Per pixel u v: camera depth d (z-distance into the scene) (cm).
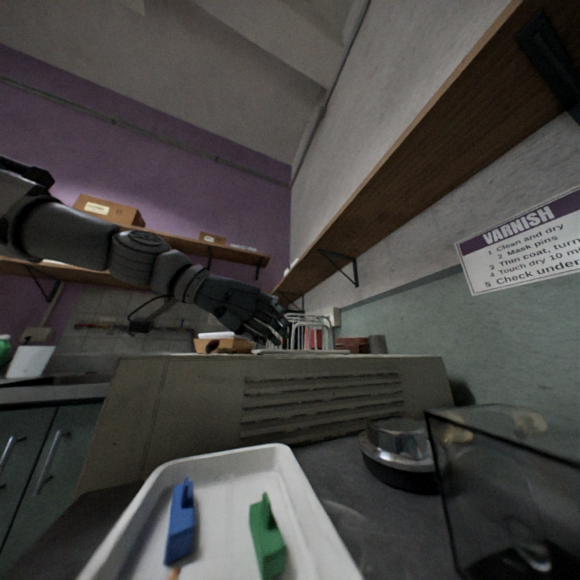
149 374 20.5
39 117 137.5
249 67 154.8
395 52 78.3
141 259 23.8
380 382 32.4
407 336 55.8
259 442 22.6
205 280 26.9
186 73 158.2
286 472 15.7
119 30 137.2
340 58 131.0
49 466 51.1
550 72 28.3
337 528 12.0
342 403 28.5
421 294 53.5
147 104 178.1
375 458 16.8
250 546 10.6
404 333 56.9
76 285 115.8
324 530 9.6
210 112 183.9
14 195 18.8
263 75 159.2
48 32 138.2
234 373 23.9
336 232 66.7
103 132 153.1
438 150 39.6
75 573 9.5
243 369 24.5
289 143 210.9
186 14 130.6
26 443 53.0
